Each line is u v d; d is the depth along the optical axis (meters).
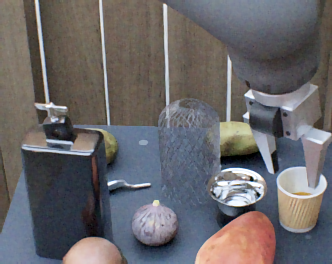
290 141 1.218
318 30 0.884
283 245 1.036
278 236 1.050
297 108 0.929
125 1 1.459
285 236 1.049
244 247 0.906
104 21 1.484
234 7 0.787
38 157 0.939
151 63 1.527
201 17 0.805
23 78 1.467
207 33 1.483
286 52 0.831
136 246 1.041
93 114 1.600
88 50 1.520
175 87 1.552
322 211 1.087
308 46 0.876
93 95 1.575
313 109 0.956
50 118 0.942
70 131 0.939
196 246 1.039
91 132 0.958
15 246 1.044
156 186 1.139
